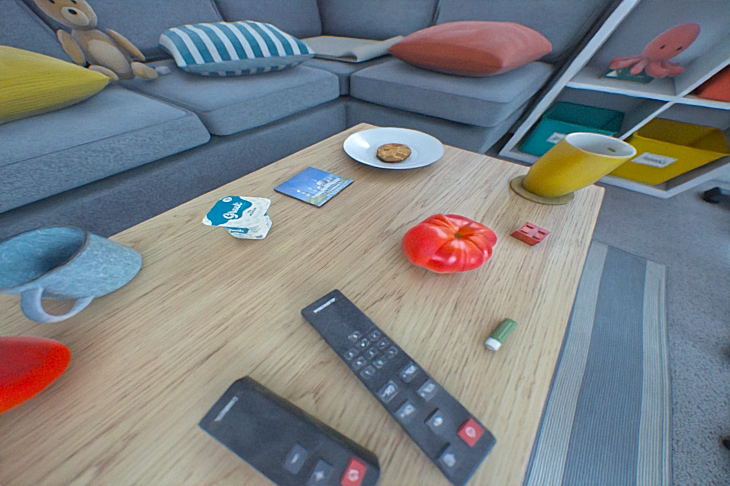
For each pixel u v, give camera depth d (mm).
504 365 182
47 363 153
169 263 245
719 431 444
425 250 200
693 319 593
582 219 297
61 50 639
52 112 468
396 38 908
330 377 176
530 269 244
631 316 591
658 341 550
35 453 146
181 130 533
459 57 621
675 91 742
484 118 654
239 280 232
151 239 267
